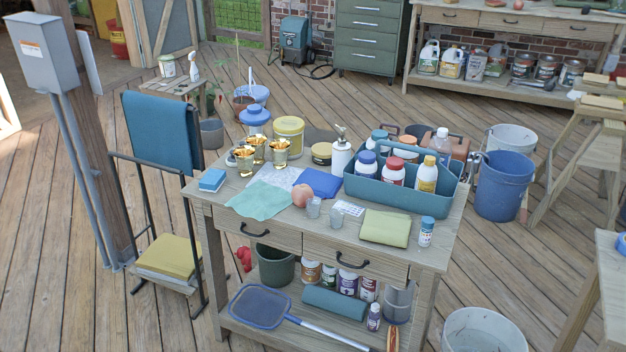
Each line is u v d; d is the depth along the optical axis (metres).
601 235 1.568
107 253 2.642
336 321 2.000
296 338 1.926
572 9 3.808
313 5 5.148
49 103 4.331
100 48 5.677
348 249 1.502
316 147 1.829
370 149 1.644
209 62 5.296
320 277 2.188
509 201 2.785
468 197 3.111
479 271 2.535
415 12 4.121
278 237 1.615
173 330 2.201
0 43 5.795
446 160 1.584
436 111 4.233
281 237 1.609
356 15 4.415
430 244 1.435
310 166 1.812
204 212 1.717
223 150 3.624
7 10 6.864
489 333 1.893
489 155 2.916
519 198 2.793
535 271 2.539
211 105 4.095
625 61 4.196
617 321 1.270
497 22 3.888
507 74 4.461
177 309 2.306
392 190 1.547
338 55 4.698
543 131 3.912
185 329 2.205
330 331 1.956
